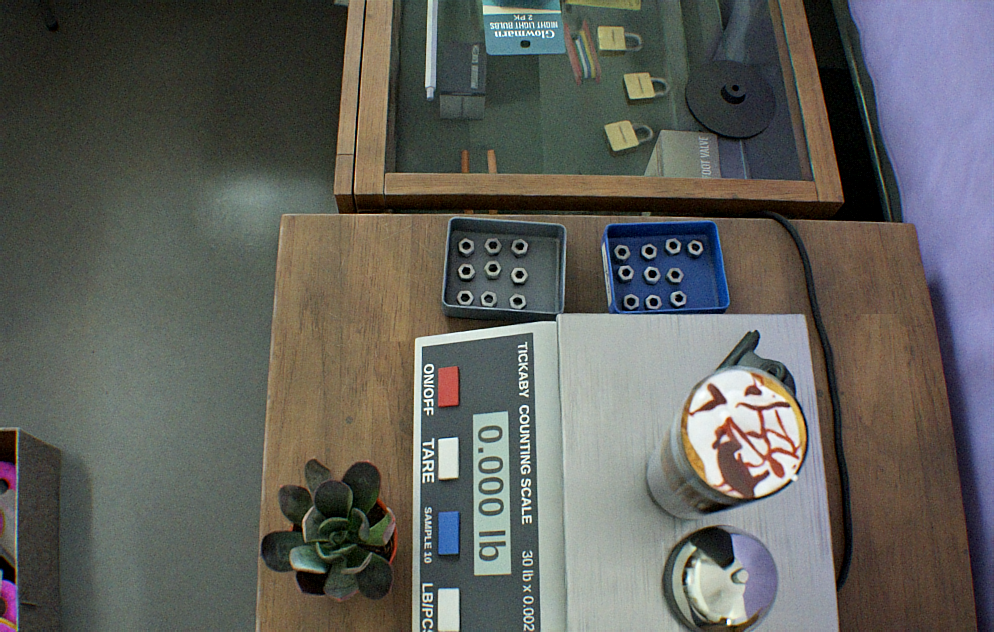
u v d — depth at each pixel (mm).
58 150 1928
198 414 1730
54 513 1619
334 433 802
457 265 863
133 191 1898
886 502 800
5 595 1496
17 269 1820
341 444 798
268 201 1902
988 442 823
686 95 943
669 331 730
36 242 1845
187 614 1592
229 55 2034
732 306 863
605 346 723
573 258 873
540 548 696
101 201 1886
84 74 2004
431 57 938
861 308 869
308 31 2067
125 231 1863
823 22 2154
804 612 653
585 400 707
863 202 1704
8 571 1593
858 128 1766
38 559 1518
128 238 1857
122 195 1893
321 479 694
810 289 859
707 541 634
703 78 949
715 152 1006
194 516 1659
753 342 711
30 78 1996
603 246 861
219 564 1629
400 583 757
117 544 1630
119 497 1662
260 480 1691
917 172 970
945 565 779
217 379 1758
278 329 834
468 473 736
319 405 810
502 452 732
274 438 797
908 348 856
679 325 733
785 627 649
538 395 739
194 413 1730
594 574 659
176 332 1788
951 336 898
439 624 697
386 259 864
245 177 1921
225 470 1694
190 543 1640
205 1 2090
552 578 686
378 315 844
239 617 1596
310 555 674
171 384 1749
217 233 1870
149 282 1824
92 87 1991
